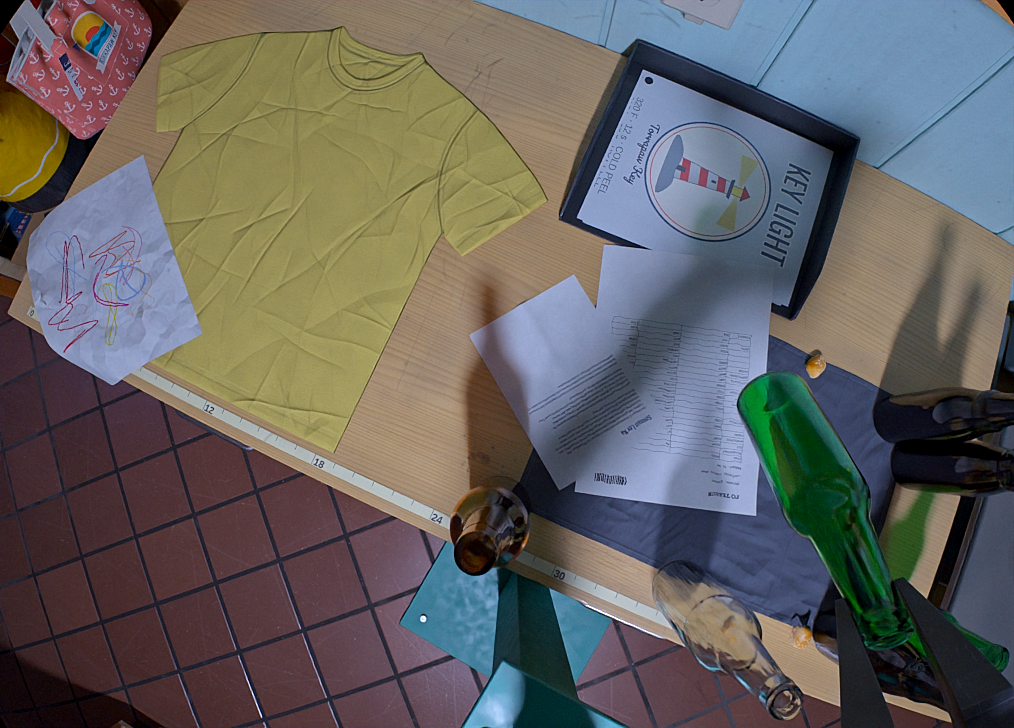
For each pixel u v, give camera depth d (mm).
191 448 1457
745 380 610
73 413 1470
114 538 1422
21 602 1393
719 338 618
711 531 589
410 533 1426
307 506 1436
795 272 625
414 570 1413
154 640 1384
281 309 621
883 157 638
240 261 629
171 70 666
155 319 619
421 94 657
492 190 639
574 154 651
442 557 1406
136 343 614
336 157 646
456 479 599
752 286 622
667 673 1375
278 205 638
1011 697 167
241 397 606
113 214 643
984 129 507
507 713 551
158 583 1406
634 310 623
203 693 1366
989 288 628
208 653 1381
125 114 664
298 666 1378
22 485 1441
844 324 622
